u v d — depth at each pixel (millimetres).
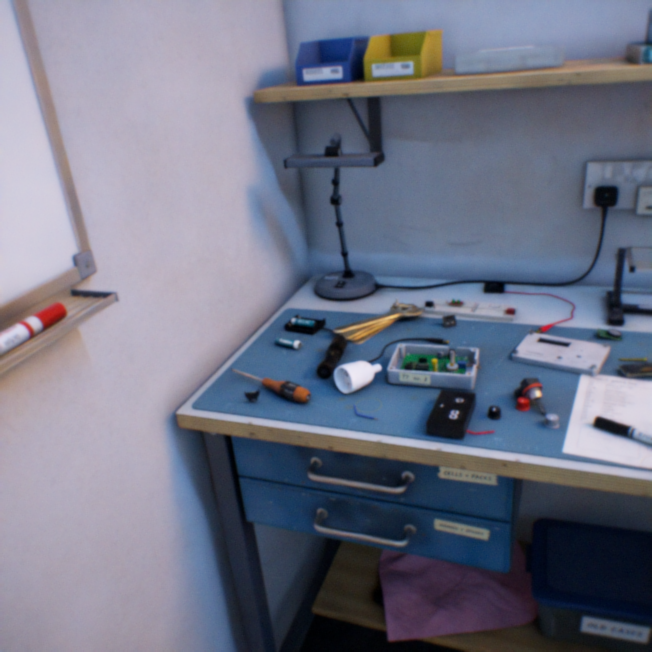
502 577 1458
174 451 1005
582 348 1005
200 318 1048
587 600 1226
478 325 1137
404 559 1507
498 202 1269
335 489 956
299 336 1161
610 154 1162
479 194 1275
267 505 1022
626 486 752
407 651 1541
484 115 1207
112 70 807
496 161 1236
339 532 939
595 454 782
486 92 1188
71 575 806
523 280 1321
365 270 1438
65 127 740
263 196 1231
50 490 761
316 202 1407
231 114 1093
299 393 940
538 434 830
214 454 1017
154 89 890
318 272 1483
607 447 792
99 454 839
